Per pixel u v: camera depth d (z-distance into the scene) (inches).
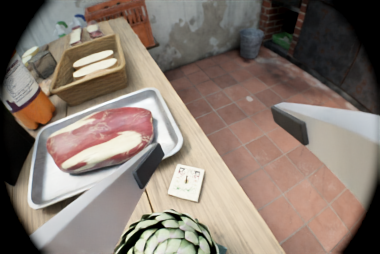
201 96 61.58
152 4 53.37
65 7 42.47
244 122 52.31
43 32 43.74
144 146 12.74
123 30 31.26
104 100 18.01
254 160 44.07
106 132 13.14
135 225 6.37
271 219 34.90
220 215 10.10
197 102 59.77
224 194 10.87
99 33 25.99
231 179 11.46
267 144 46.72
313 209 34.95
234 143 47.86
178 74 71.62
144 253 5.09
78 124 13.54
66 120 15.06
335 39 49.43
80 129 13.24
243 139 48.44
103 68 20.08
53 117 17.16
